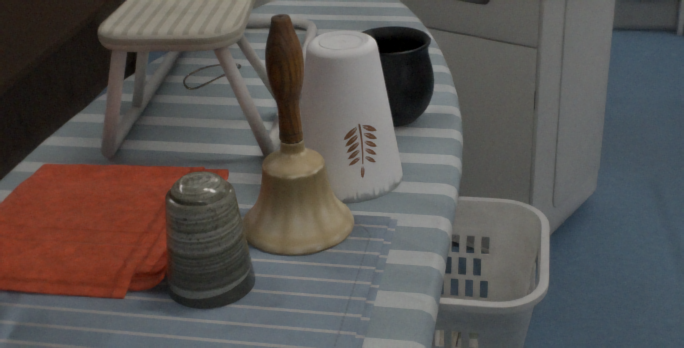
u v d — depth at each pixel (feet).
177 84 3.120
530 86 6.596
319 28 3.547
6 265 2.127
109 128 2.581
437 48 3.322
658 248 7.489
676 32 11.688
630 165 8.727
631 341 6.488
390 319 1.946
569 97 7.012
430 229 2.249
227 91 3.049
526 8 6.369
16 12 5.394
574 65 6.933
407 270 2.101
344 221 2.224
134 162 2.629
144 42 2.375
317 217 2.172
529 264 6.447
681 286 7.026
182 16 2.471
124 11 2.529
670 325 6.624
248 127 2.800
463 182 7.312
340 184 2.360
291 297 2.012
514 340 5.785
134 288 2.054
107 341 1.906
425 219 2.291
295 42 2.029
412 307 1.979
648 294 6.956
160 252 2.157
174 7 2.541
